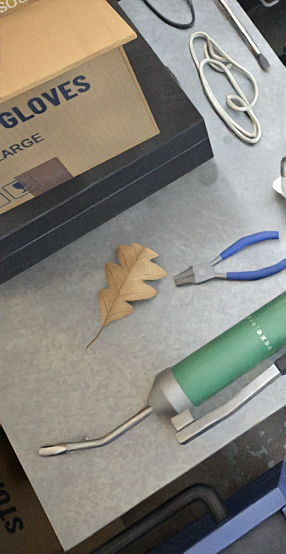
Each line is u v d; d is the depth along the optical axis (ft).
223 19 2.683
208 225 2.421
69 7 1.345
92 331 2.305
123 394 2.240
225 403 2.068
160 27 2.673
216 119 2.551
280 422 4.974
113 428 2.207
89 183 2.134
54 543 3.794
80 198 2.164
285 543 2.256
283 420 4.978
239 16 2.687
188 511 4.796
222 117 2.525
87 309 2.329
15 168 1.926
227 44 2.649
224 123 2.546
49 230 2.224
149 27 2.673
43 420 2.217
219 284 2.353
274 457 4.900
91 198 2.207
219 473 4.870
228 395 2.235
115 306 2.291
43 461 2.179
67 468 2.171
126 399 2.235
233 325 2.308
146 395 2.238
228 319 2.314
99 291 2.348
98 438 2.198
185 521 4.777
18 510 3.690
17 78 1.161
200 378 2.073
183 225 2.422
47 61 1.177
